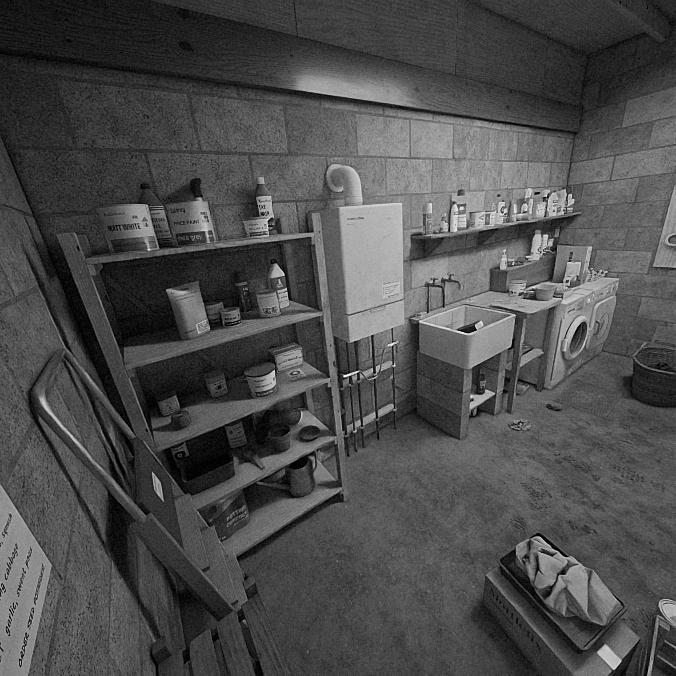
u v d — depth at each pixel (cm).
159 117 126.7
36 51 101.7
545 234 334.0
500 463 211.1
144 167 127.9
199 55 126.1
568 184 332.7
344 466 185.3
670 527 160.7
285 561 162.9
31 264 93.0
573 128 305.5
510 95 240.3
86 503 75.7
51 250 118.3
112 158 121.6
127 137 122.6
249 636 112.1
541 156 292.4
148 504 84.1
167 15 117.6
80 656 51.5
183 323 124.8
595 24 241.6
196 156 137.3
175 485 121.5
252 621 93.6
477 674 116.8
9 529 43.8
